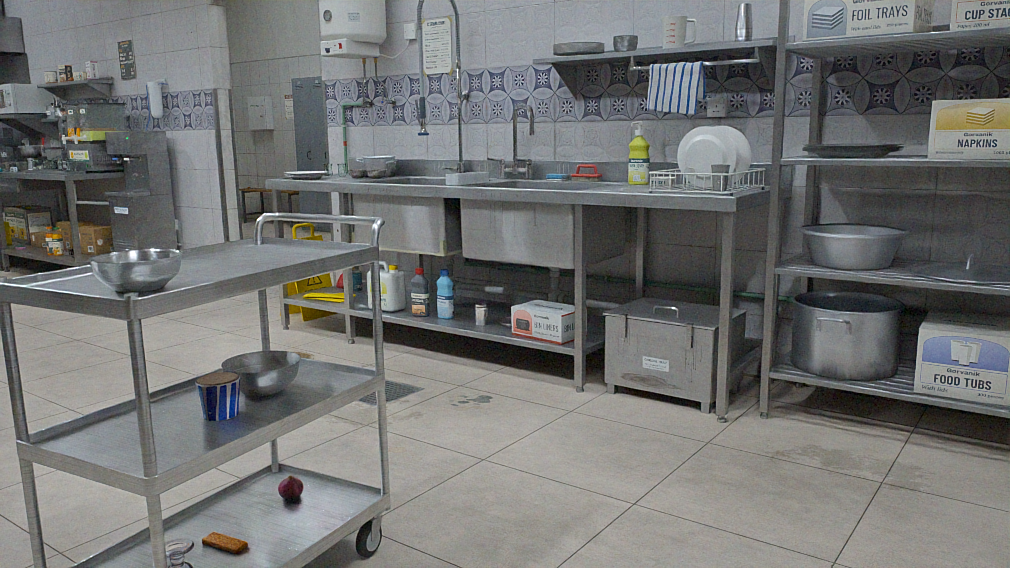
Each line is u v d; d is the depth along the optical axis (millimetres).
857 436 2996
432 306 4420
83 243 6568
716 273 3754
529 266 4401
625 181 3929
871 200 3296
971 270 2796
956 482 2600
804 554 2180
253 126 10401
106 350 4376
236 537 2023
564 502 2507
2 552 2262
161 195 6203
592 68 3967
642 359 3381
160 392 2037
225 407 1862
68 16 6937
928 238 3192
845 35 2886
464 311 4284
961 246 3127
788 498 2508
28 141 7782
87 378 3875
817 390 3521
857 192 3323
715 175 3045
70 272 1797
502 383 3692
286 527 2070
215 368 4005
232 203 6087
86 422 1860
